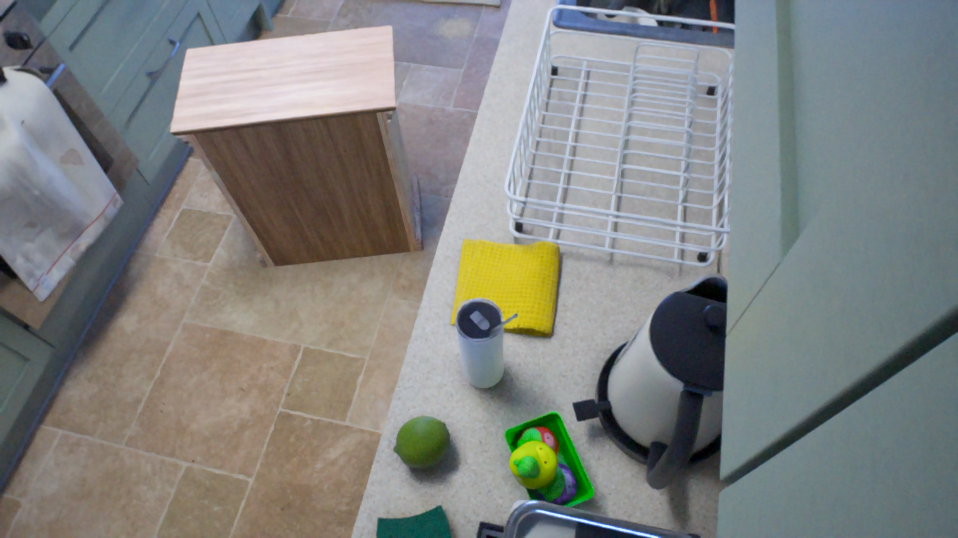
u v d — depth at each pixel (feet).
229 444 5.812
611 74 3.758
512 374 2.853
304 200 5.815
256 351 6.270
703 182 3.326
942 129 0.461
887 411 0.472
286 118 4.904
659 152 3.442
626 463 2.629
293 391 6.038
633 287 3.038
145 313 6.558
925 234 0.461
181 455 5.783
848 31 0.750
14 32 4.690
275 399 6.008
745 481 0.770
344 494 5.533
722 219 2.946
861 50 0.702
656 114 3.478
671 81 3.704
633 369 2.327
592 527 1.796
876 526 0.457
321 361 6.178
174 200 7.291
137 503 5.583
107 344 6.400
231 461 5.731
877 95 0.642
